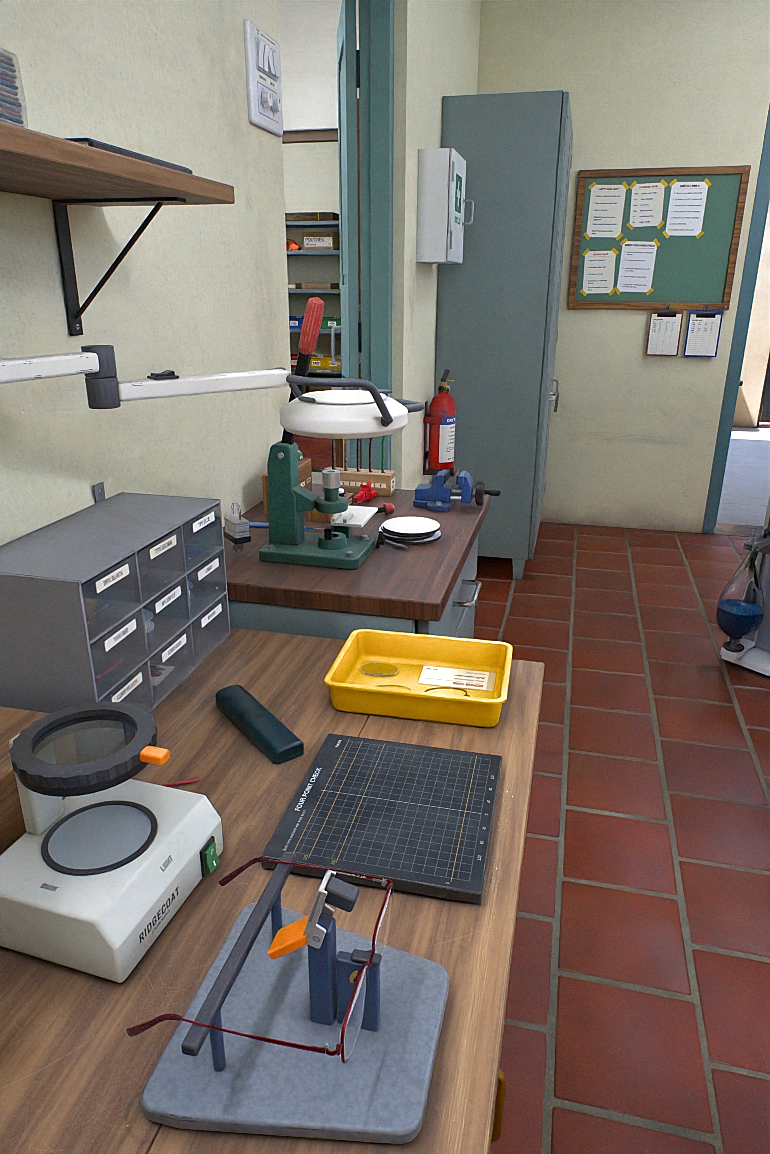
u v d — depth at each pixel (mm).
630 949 1577
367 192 2507
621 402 4090
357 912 622
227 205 1313
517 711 915
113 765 546
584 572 3642
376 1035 502
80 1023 528
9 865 583
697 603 3293
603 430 4161
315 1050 427
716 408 3989
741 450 6347
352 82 2402
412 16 2412
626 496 4253
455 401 3335
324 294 7893
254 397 1494
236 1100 461
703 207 3685
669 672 2706
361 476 1603
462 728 880
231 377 855
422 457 3228
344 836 683
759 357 7139
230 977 475
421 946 590
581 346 4042
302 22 4576
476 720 874
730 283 3759
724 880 1761
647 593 3397
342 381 875
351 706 902
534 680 987
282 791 769
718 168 3608
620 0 3496
